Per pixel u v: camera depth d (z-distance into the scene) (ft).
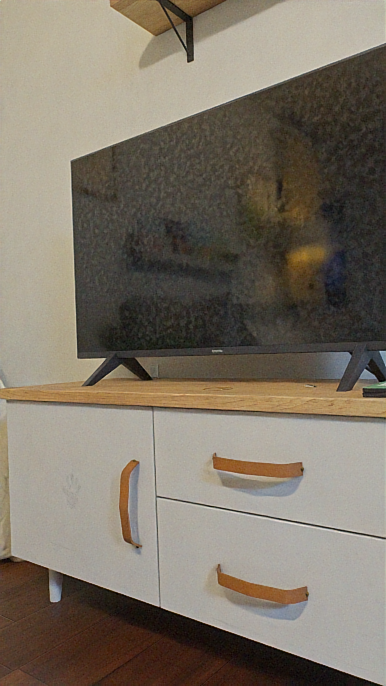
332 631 2.592
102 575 3.577
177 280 3.940
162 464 3.240
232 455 2.931
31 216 6.160
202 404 3.002
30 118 6.147
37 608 4.164
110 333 4.376
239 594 2.915
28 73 6.158
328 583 2.601
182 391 3.251
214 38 4.574
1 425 5.126
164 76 4.918
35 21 6.066
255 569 2.851
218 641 3.600
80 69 5.616
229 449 2.942
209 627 3.784
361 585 2.501
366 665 2.492
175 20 4.733
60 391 3.757
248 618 2.882
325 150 3.227
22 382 6.309
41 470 3.963
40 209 6.057
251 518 2.862
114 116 5.319
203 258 3.793
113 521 3.506
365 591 2.490
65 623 3.916
